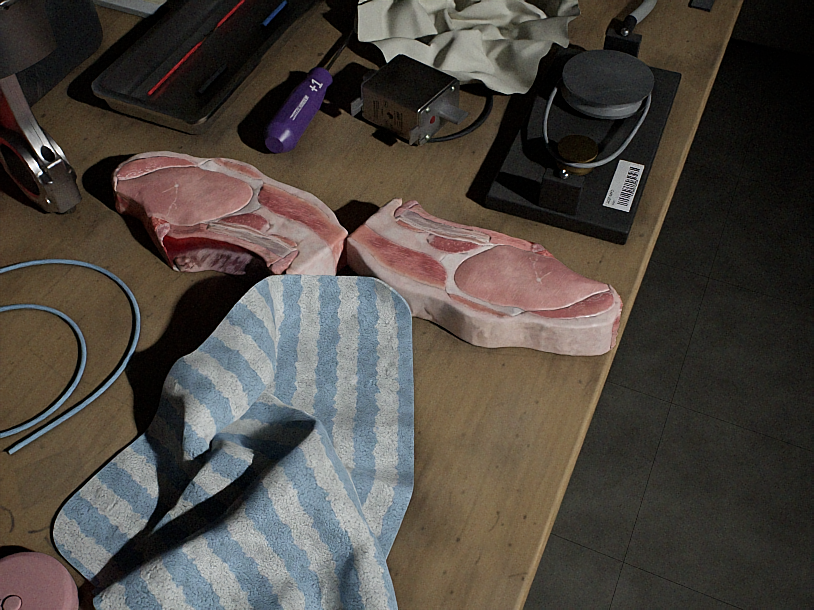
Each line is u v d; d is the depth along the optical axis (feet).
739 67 6.771
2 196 1.843
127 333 1.611
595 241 1.751
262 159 1.912
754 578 4.205
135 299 1.656
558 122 1.924
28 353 1.583
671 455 4.630
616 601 4.138
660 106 1.958
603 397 4.862
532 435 1.470
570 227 1.757
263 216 1.684
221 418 1.400
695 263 5.489
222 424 1.408
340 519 1.267
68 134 1.969
